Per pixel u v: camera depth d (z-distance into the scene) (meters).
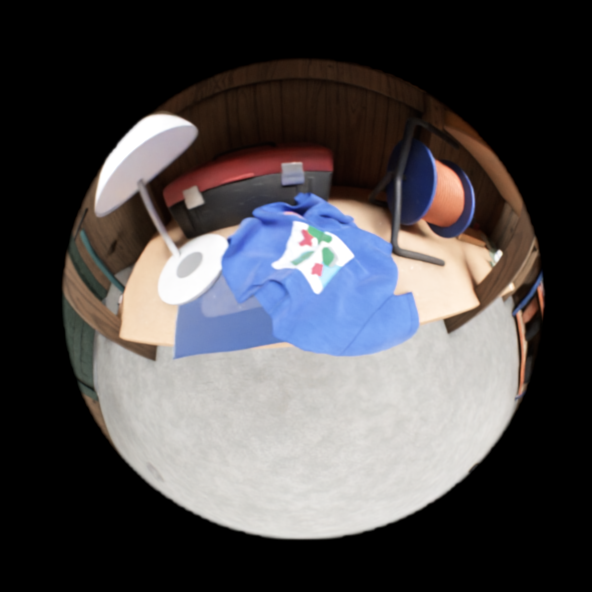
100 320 0.126
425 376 0.329
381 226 0.358
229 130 0.256
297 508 0.118
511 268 0.096
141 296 0.261
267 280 0.241
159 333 0.217
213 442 0.245
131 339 0.207
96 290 0.352
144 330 0.217
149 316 0.234
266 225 0.333
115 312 0.426
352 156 0.400
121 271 0.596
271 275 0.261
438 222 0.248
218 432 0.266
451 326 0.367
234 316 0.238
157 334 0.216
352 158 0.408
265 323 0.232
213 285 0.268
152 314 0.237
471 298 0.249
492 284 0.182
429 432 0.229
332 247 0.261
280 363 0.372
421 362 0.352
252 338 0.221
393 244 0.285
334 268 0.263
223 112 0.172
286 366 0.369
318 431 0.284
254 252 0.296
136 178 0.078
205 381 0.337
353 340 0.219
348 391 0.334
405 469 0.170
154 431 0.200
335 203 0.410
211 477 0.162
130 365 0.311
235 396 0.325
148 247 0.369
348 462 0.228
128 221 0.367
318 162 0.243
